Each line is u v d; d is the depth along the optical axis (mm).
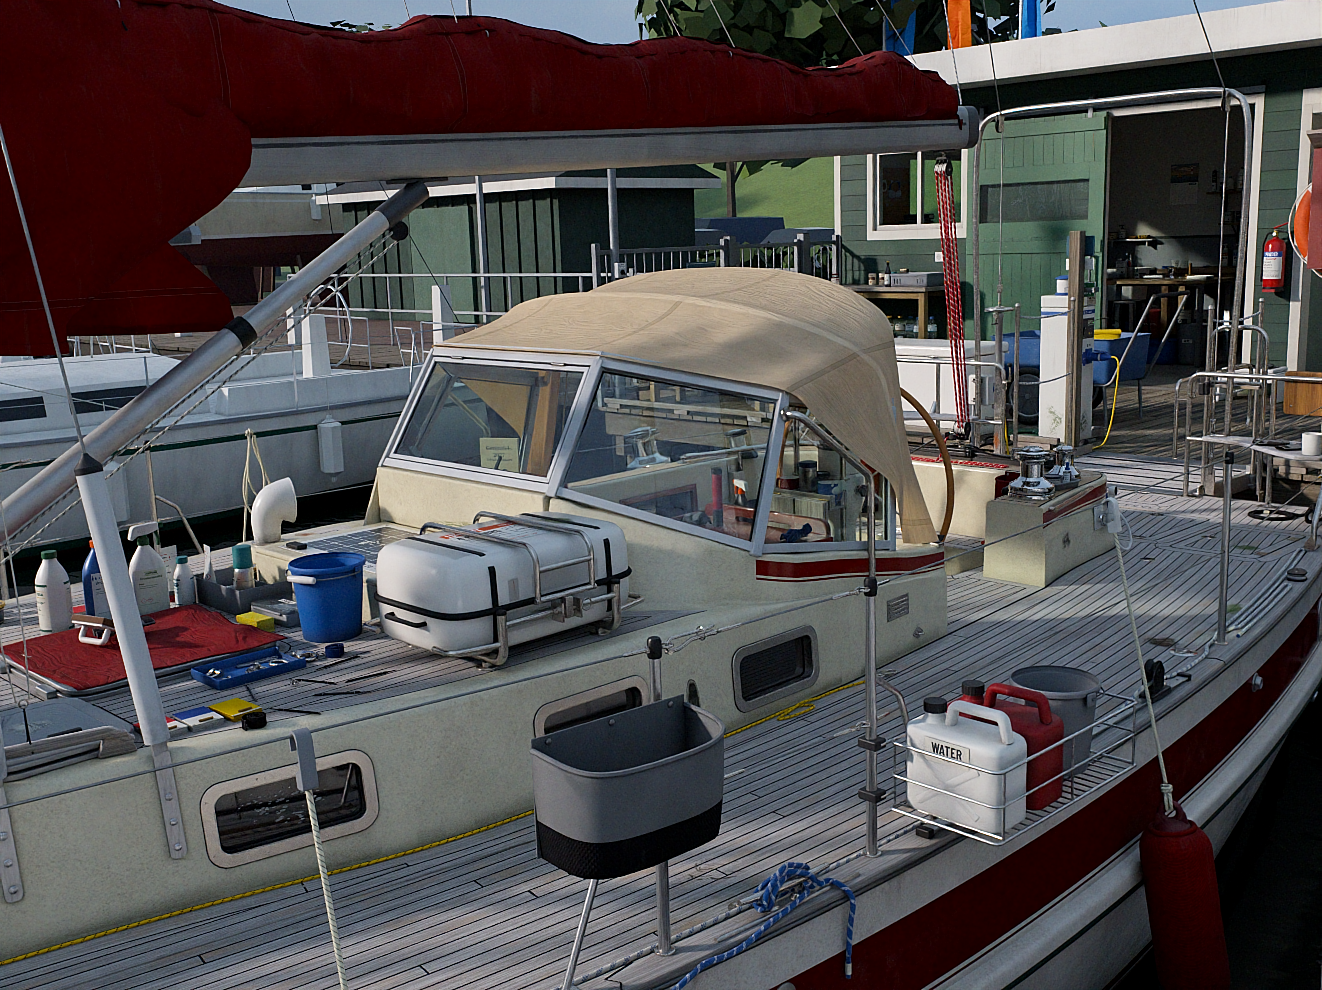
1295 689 5100
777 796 3365
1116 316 13731
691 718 2519
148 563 3951
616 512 3948
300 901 2913
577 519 3705
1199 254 14588
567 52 4269
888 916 2972
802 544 4060
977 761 2820
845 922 2872
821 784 3429
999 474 5981
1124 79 10938
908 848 3027
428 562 3317
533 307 4926
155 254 3735
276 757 2989
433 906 2869
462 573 3269
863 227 12958
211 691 3277
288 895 2941
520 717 3319
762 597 3964
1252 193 10368
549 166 4325
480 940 2724
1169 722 3919
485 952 2677
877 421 4310
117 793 2832
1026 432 9053
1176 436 6807
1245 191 6401
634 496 6134
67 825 2782
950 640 4585
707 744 2348
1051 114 11427
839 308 4489
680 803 2326
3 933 2721
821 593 4097
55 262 3103
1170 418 9501
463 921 2802
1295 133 10093
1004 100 11709
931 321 12577
